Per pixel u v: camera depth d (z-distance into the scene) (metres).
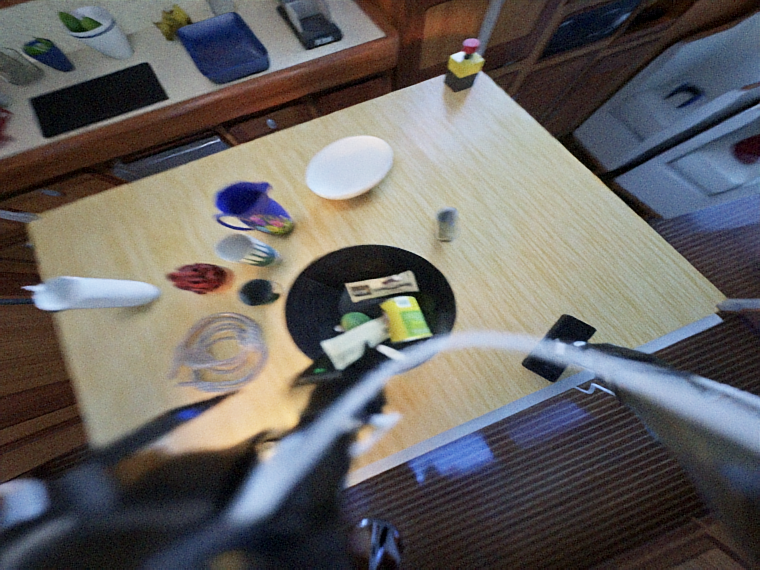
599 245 0.379
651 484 1.026
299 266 0.390
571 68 0.827
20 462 0.537
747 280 1.221
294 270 0.388
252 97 0.477
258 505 0.075
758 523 0.073
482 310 0.361
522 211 0.399
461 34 0.562
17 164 0.439
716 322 0.347
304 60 0.484
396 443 0.322
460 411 0.329
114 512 0.082
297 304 0.322
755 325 1.120
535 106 0.986
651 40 0.846
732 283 1.220
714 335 1.163
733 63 0.949
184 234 0.412
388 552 0.978
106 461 0.130
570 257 0.376
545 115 1.080
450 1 0.485
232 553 0.072
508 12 0.552
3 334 0.622
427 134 0.444
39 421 0.587
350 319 0.312
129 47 0.494
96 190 0.564
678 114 1.006
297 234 0.404
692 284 0.359
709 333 1.166
